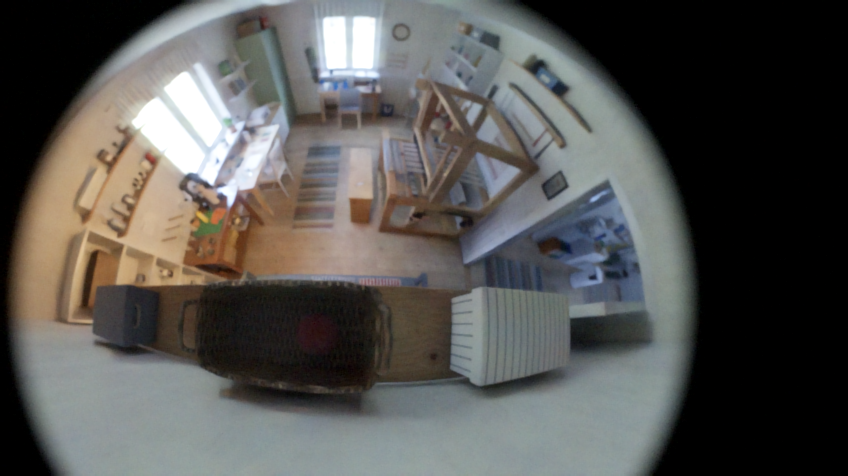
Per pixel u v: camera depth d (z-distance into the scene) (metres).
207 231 1.512
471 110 1.401
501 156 0.858
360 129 2.725
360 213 2.215
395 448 0.159
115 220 0.592
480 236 1.913
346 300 0.388
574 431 0.092
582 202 0.597
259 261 2.379
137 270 0.914
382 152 2.075
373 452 0.153
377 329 0.265
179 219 1.331
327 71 1.889
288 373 0.316
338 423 0.216
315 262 2.370
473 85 0.992
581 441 0.074
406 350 0.381
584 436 0.077
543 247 2.331
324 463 0.134
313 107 2.690
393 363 0.378
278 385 0.252
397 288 0.397
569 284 2.344
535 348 0.258
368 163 1.925
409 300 0.394
